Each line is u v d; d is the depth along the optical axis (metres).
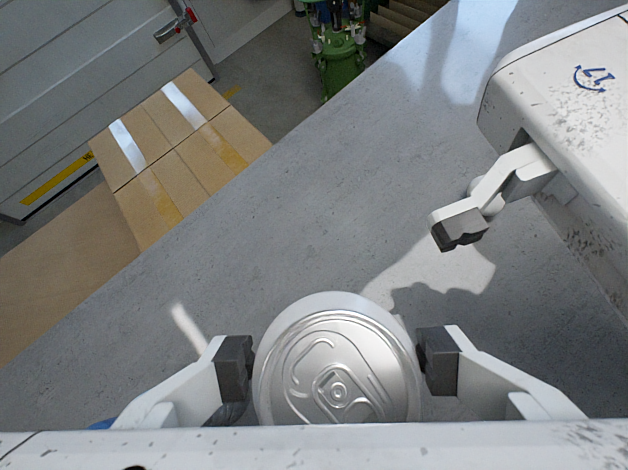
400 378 0.087
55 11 1.277
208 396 0.090
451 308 0.353
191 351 0.402
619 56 0.094
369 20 1.513
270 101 1.742
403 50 0.557
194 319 0.421
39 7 1.239
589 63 0.097
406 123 0.483
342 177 0.467
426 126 0.472
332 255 0.415
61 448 0.056
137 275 0.475
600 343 0.308
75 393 0.413
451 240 0.102
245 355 0.102
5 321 0.917
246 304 0.413
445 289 0.363
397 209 0.423
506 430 0.052
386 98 0.516
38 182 1.669
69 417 0.401
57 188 1.758
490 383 0.077
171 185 0.795
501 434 0.051
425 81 0.513
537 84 0.101
